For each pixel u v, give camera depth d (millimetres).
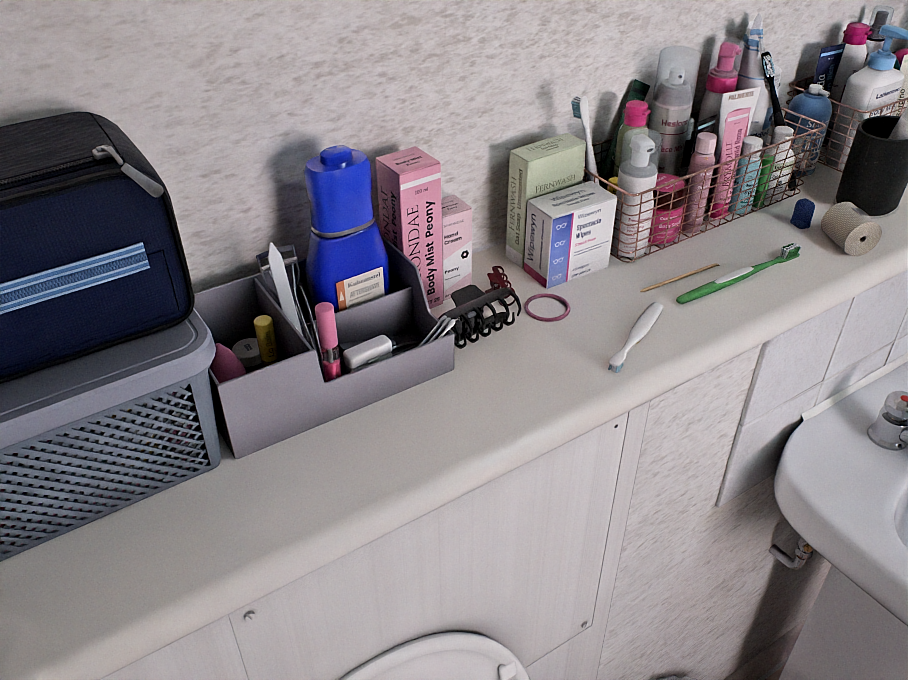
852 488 967
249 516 634
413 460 681
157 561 601
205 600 579
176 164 693
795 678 1384
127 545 613
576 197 862
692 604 1219
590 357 789
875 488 967
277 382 662
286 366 658
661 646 1241
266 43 682
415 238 791
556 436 717
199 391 614
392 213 780
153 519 633
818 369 1003
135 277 565
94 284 550
